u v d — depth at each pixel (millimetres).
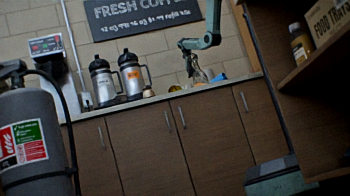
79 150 2949
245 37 3940
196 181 2980
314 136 1751
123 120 3027
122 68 3508
